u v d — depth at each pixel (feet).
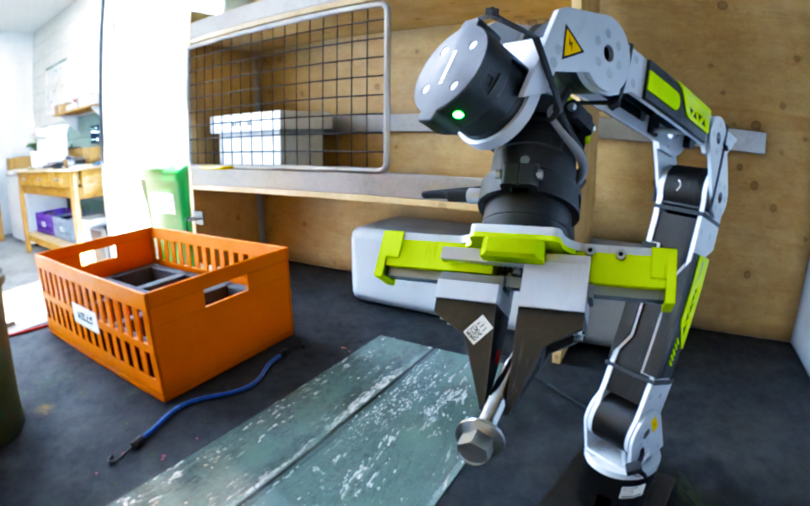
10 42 14.283
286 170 3.638
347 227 4.881
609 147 3.497
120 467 1.791
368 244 3.868
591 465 1.605
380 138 4.468
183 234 3.731
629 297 0.820
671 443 2.046
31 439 1.838
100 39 8.085
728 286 3.242
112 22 7.658
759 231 3.042
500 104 0.847
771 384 2.469
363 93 4.443
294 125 3.980
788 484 1.594
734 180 3.069
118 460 1.813
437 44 3.926
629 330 1.537
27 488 1.506
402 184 3.220
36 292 9.140
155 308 2.276
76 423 2.051
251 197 5.082
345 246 4.946
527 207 0.881
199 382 2.593
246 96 4.778
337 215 4.911
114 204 8.654
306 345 3.208
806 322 2.745
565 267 0.837
